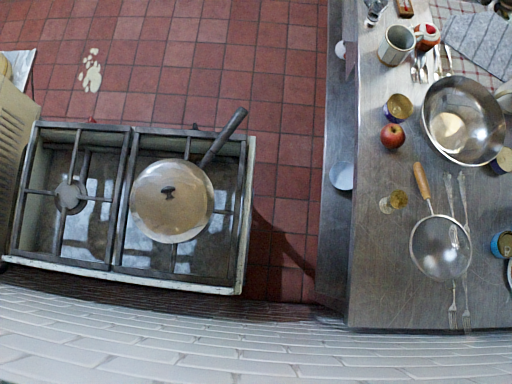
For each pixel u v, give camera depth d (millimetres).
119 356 454
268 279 1755
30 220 1031
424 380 439
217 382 401
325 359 565
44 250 1070
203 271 1055
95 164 1122
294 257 1774
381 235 895
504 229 892
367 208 909
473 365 512
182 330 719
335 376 462
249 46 2001
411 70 982
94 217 1089
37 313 636
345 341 747
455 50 996
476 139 925
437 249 886
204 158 875
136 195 844
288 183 1846
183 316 922
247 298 1738
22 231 991
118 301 1043
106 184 1109
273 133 1897
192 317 923
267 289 1746
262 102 1933
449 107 952
